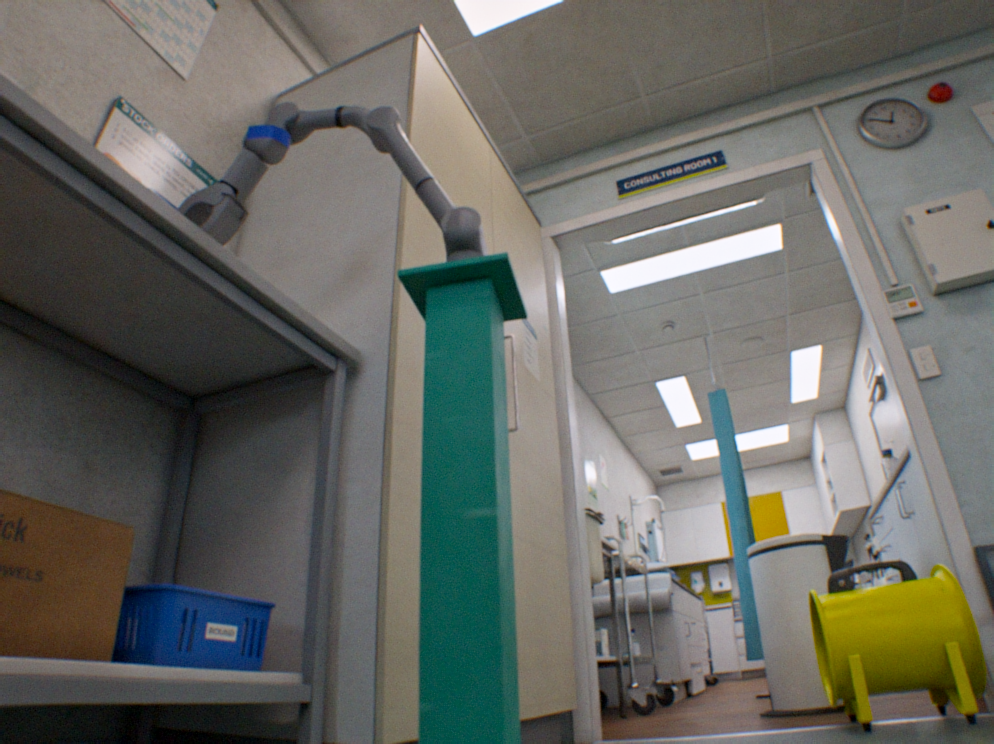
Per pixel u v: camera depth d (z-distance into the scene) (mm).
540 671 1640
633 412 5957
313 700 967
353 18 2347
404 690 1051
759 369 5257
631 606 3912
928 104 2331
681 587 4451
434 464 799
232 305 1046
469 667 670
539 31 2438
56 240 917
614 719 2754
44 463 1100
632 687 2914
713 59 2556
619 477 6075
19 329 1080
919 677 1469
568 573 2144
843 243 2246
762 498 7529
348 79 1946
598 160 2961
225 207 1147
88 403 1221
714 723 2126
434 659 682
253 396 1367
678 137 2783
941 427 1825
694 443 6785
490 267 906
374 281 1448
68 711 1018
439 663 679
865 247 2199
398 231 1493
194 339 1208
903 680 1483
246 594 1207
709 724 2111
